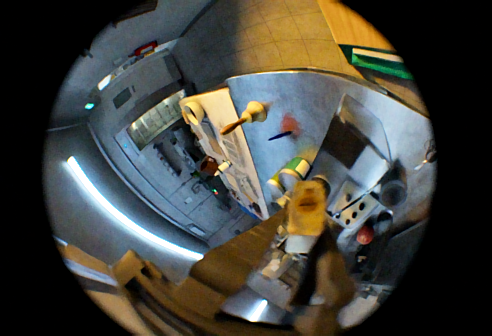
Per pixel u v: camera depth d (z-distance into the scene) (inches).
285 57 30.21
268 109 15.00
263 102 14.70
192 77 81.14
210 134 35.35
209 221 206.88
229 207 172.10
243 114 15.85
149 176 116.61
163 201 138.39
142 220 86.50
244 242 2.18
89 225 18.95
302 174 14.98
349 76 14.80
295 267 142.27
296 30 15.89
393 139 3.65
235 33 29.84
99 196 39.23
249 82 13.58
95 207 31.53
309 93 9.29
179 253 99.58
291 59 29.40
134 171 101.96
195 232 183.08
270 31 21.93
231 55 44.16
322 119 10.22
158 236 92.26
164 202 139.79
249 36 28.84
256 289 131.44
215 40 38.53
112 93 48.34
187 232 181.91
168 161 126.78
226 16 20.06
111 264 17.70
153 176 119.86
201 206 182.74
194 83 86.01
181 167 140.31
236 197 67.97
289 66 32.74
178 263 80.31
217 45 41.59
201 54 53.52
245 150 27.13
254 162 27.77
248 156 27.96
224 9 15.45
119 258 26.60
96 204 33.90
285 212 3.20
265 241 2.26
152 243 73.11
